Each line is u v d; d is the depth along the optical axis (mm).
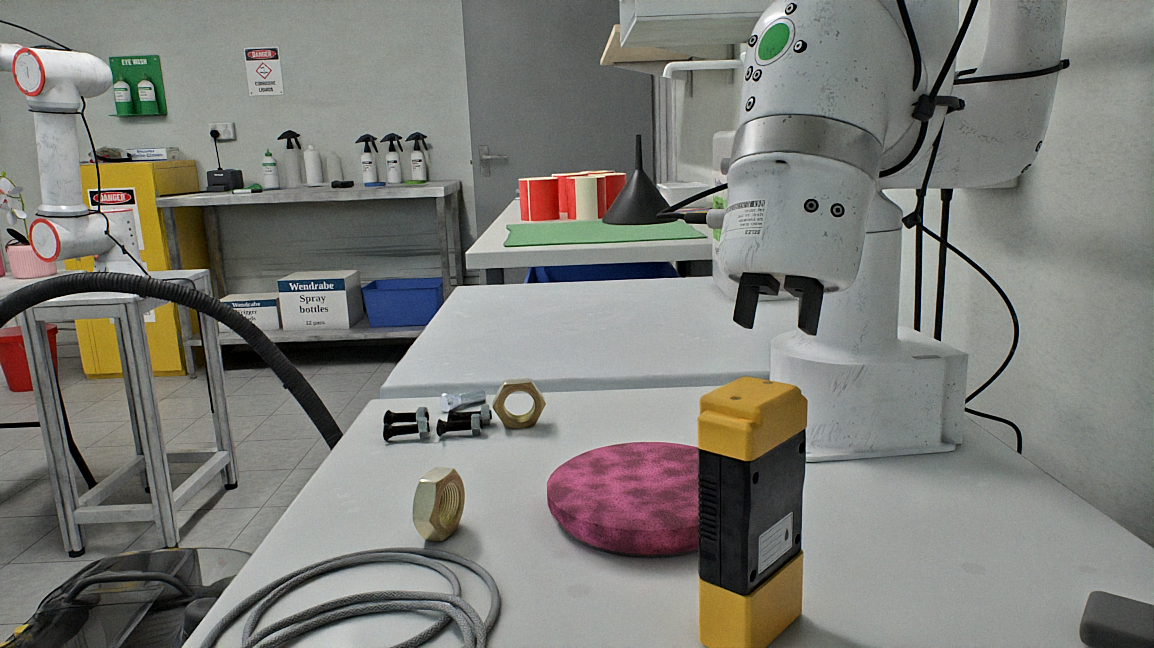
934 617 423
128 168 3824
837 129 394
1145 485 597
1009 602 434
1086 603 413
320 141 4280
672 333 1046
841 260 395
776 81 408
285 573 492
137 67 4178
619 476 552
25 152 4273
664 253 1514
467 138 4286
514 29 3923
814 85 398
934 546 494
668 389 817
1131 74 595
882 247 620
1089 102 644
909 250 1002
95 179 3833
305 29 4155
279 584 474
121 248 2224
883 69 409
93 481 2687
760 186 413
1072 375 681
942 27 448
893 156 446
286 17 4141
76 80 2063
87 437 3238
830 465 618
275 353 1325
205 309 1279
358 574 488
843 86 397
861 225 402
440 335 1083
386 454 675
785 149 396
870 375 618
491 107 3999
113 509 2248
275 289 4454
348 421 3308
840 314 633
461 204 4363
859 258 403
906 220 615
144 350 2164
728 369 878
